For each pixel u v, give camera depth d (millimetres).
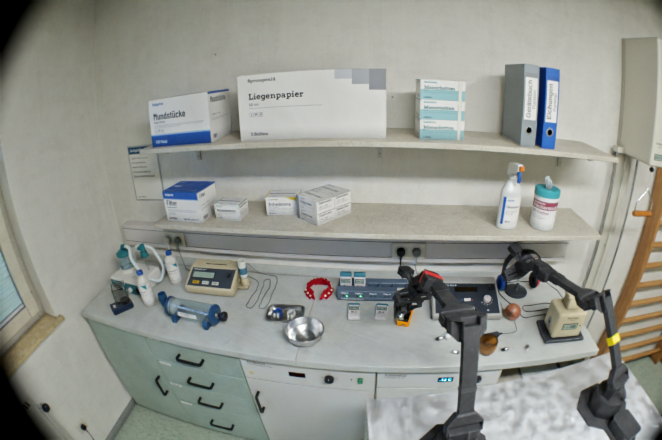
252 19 1278
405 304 1112
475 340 704
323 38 1292
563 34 1146
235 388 1324
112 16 1282
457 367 1109
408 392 1210
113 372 1556
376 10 1226
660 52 833
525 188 1440
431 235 1228
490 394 927
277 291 1584
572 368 954
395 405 930
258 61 1351
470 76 1288
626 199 1383
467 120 1361
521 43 1199
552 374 952
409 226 1303
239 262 1567
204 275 1562
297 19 1268
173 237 1656
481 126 1362
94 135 1499
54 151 1200
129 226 1681
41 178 1124
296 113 1161
